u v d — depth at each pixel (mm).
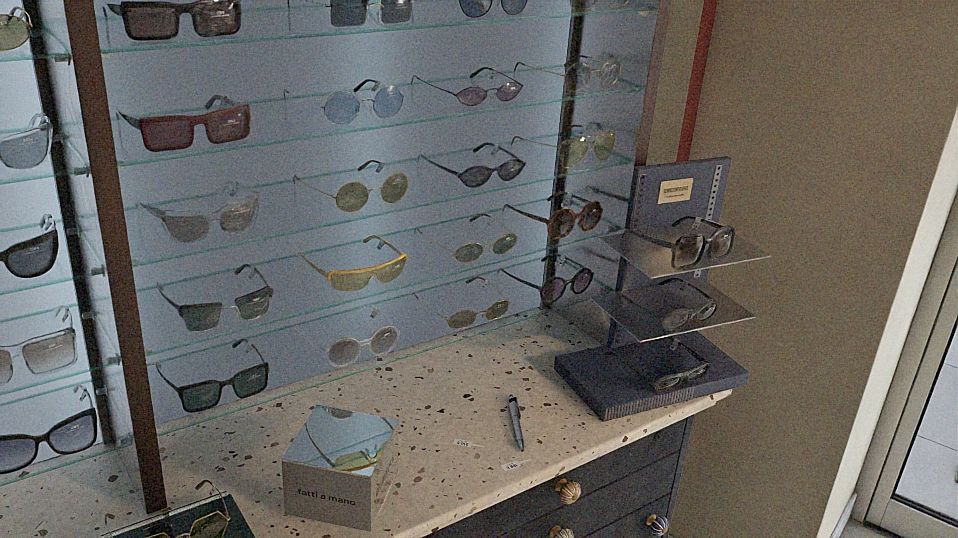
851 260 1790
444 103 1439
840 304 1837
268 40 1216
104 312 1104
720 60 1817
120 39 1102
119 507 1207
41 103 1071
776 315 1937
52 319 1202
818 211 1798
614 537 1622
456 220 1562
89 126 937
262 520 1200
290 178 1328
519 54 1488
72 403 1273
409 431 1397
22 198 1113
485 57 1449
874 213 1729
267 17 1202
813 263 1843
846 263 1798
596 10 1481
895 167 1674
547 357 1621
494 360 1602
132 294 1047
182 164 1219
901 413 2395
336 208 1401
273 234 1352
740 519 2192
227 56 1192
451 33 1389
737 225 1922
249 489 1254
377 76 1343
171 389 1361
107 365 1190
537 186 1646
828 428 1953
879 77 1637
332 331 1502
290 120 1288
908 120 1632
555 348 1652
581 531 1543
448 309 1645
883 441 2453
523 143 1580
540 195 1661
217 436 1358
